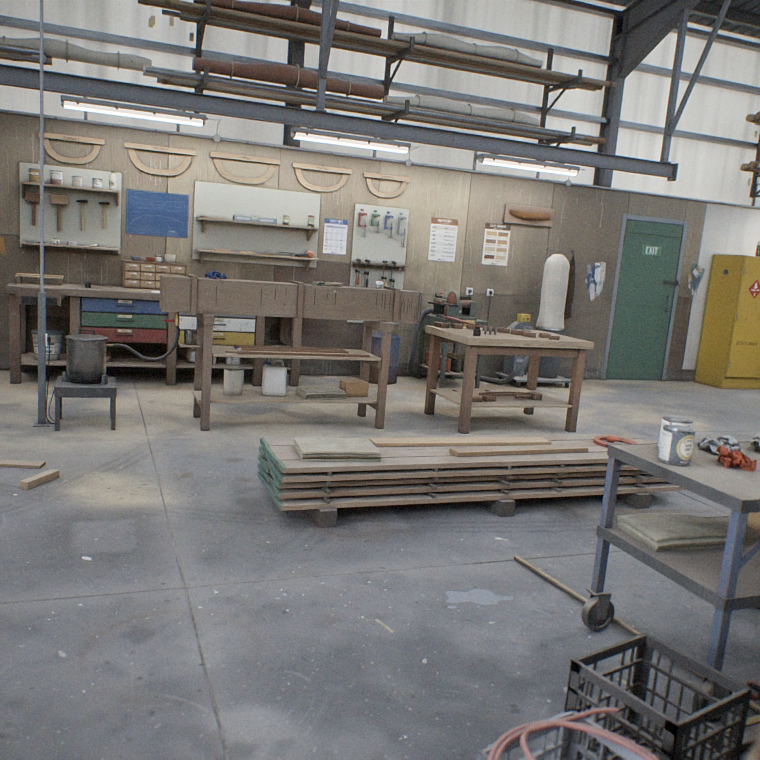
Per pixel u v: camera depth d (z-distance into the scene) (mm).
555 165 8369
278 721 2218
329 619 2856
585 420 7046
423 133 7272
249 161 7669
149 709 2226
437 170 8405
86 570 3107
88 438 5094
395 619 2897
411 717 2288
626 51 8918
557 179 9229
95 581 3015
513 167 8243
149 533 3546
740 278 9574
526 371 9004
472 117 7971
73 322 6740
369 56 8128
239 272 7848
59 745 2040
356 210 8142
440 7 8291
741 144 9917
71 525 3568
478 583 3281
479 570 3420
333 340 8356
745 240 10152
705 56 7766
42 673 2364
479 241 8755
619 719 1972
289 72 7131
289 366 7653
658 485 4614
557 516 4251
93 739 2075
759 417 7936
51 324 7307
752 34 9762
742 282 9560
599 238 9328
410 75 8325
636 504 4508
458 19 8388
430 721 2275
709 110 9809
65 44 6700
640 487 4526
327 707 2304
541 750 1866
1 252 7034
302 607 2934
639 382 9827
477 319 8325
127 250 7422
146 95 6348
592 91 9163
